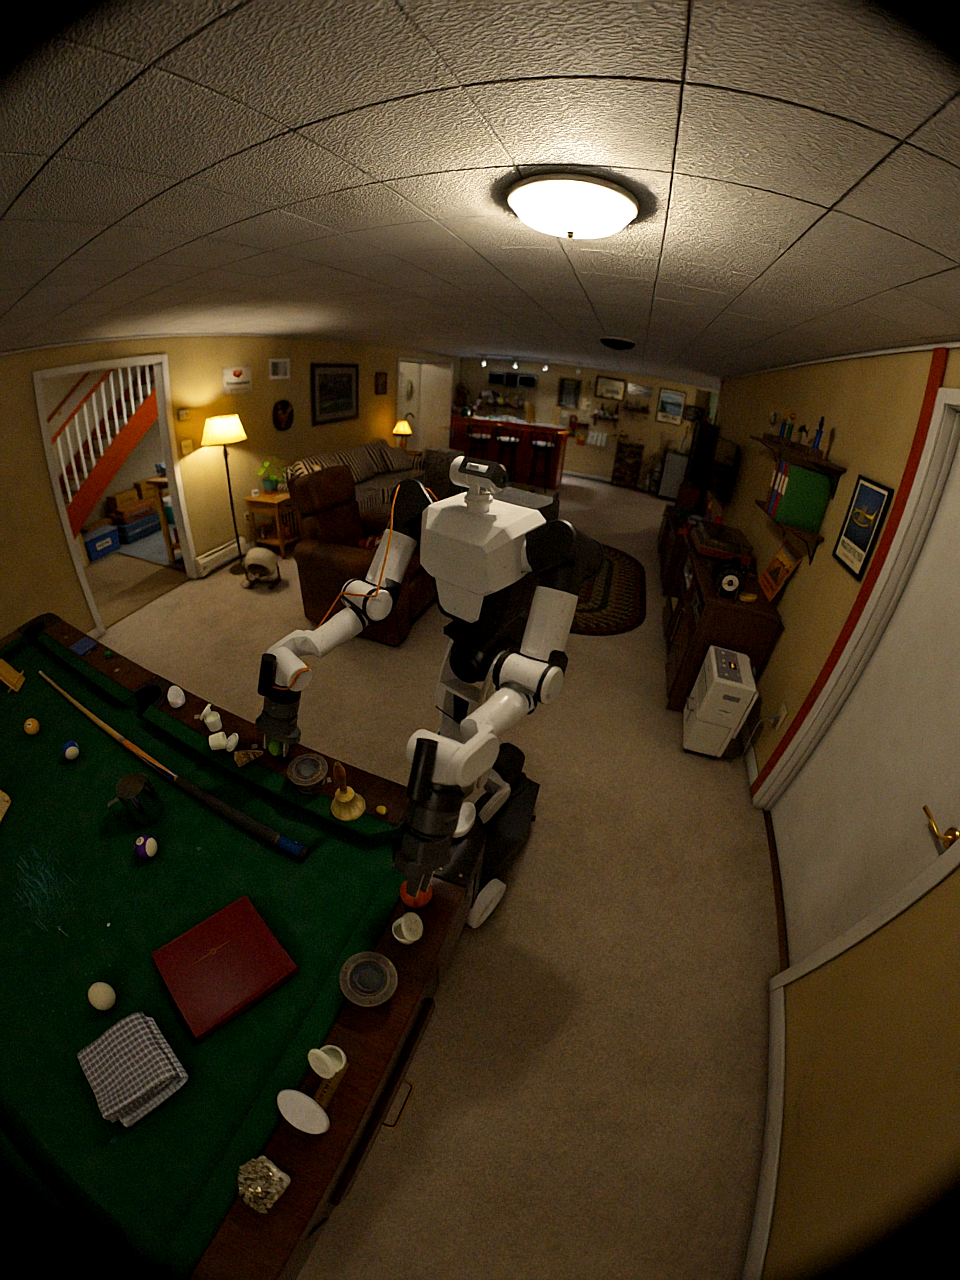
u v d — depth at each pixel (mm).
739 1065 867
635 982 1189
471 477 888
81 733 1000
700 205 643
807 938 1131
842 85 166
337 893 780
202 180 530
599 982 1197
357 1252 372
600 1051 980
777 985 1058
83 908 589
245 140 427
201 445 3178
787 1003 964
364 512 3336
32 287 740
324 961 650
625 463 7623
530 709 841
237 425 3051
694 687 2315
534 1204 546
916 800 878
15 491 1735
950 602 907
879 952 707
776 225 615
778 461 1914
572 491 7135
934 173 218
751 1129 660
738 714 1956
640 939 1335
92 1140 219
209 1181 235
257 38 190
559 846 1704
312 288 1769
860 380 1401
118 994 472
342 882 804
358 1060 475
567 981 1204
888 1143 285
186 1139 296
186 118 311
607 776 2054
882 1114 361
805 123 267
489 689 1143
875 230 452
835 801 1316
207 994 522
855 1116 422
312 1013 532
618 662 2914
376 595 993
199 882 732
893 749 1063
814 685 1597
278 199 714
